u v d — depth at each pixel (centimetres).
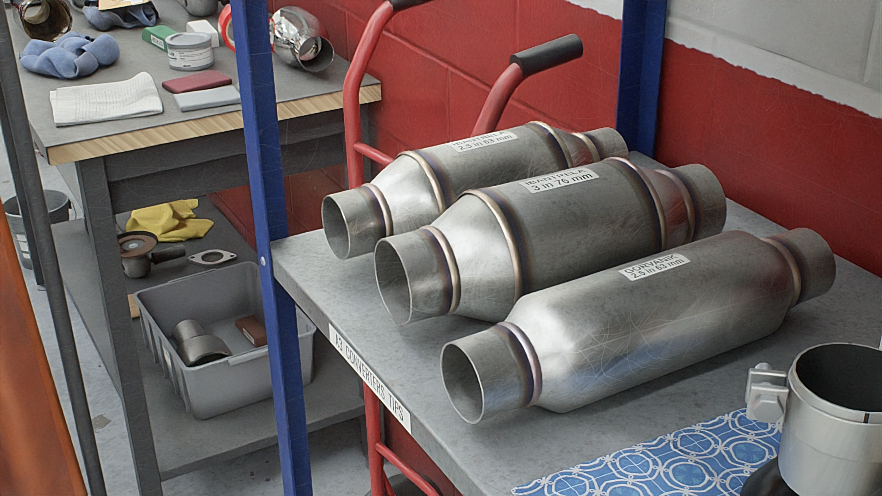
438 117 179.2
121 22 228.6
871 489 56.2
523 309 81.3
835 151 104.8
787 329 94.0
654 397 85.4
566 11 139.2
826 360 60.2
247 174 196.7
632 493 75.1
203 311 254.5
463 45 165.6
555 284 91.2
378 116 201.2
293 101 188.9
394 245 88.5
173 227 301.8
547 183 93.5
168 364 232.4
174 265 285.2
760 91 111.8
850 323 94.7
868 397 60.6
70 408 260.0
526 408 84.4
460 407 81.5
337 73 200.5
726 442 80.0
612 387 81.3
